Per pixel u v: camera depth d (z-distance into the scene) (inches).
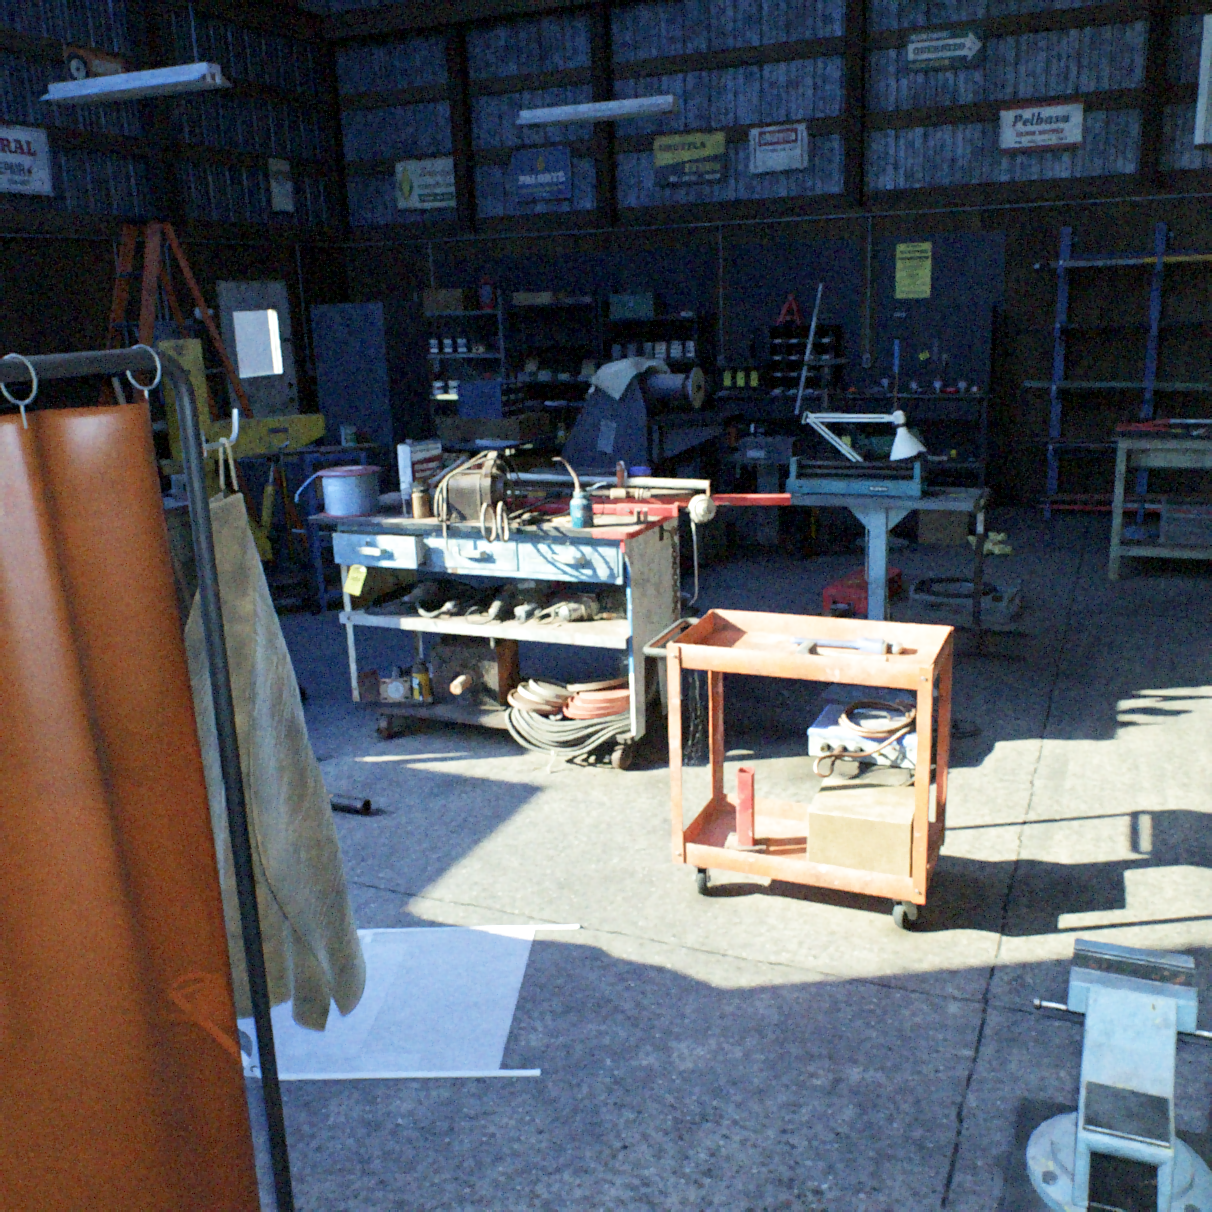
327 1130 108.39
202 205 406.91
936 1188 98.73
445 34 430.52
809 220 395.34
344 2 450.87
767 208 405.69
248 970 71.29
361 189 467.95
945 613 267.51
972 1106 108.33
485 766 190.86
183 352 278.95
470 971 132.94
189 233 400.15
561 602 201.03
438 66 442.10
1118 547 289.23
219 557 66.26
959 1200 97.35
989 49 369.41
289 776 69.24
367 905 148.43
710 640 148.02
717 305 414.63
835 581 300.55
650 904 146.08
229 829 71.07
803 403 393.30
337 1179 102.29
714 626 152.44
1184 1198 48.32
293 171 446.64
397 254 459.52
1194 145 351.04
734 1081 112.97
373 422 368.30
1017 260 373.25
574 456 298.88
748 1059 116.10
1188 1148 51.48
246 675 68.26
